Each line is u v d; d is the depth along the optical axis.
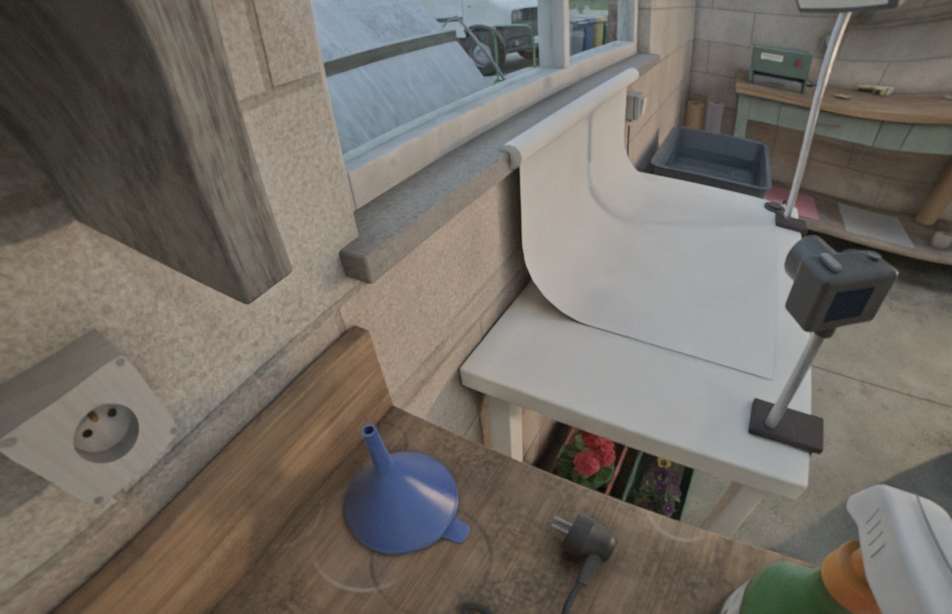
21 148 0.178
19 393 0.186
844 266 0.376
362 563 0.377
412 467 0.400
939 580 0.140
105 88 0.094
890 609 0.146
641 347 0.708
